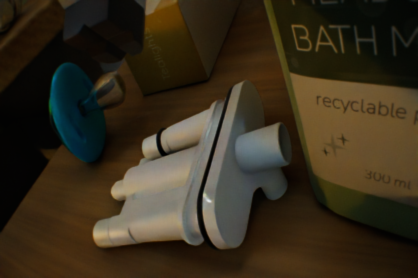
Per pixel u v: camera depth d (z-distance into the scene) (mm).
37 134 706
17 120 726
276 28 73
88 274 132
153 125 184
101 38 87
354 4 55
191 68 186
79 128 169
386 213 82
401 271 81
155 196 126
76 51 543
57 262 145
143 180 132
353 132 73
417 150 64
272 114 146
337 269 90
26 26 286
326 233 99
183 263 116
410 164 67
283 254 101
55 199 181
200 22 184
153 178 129
